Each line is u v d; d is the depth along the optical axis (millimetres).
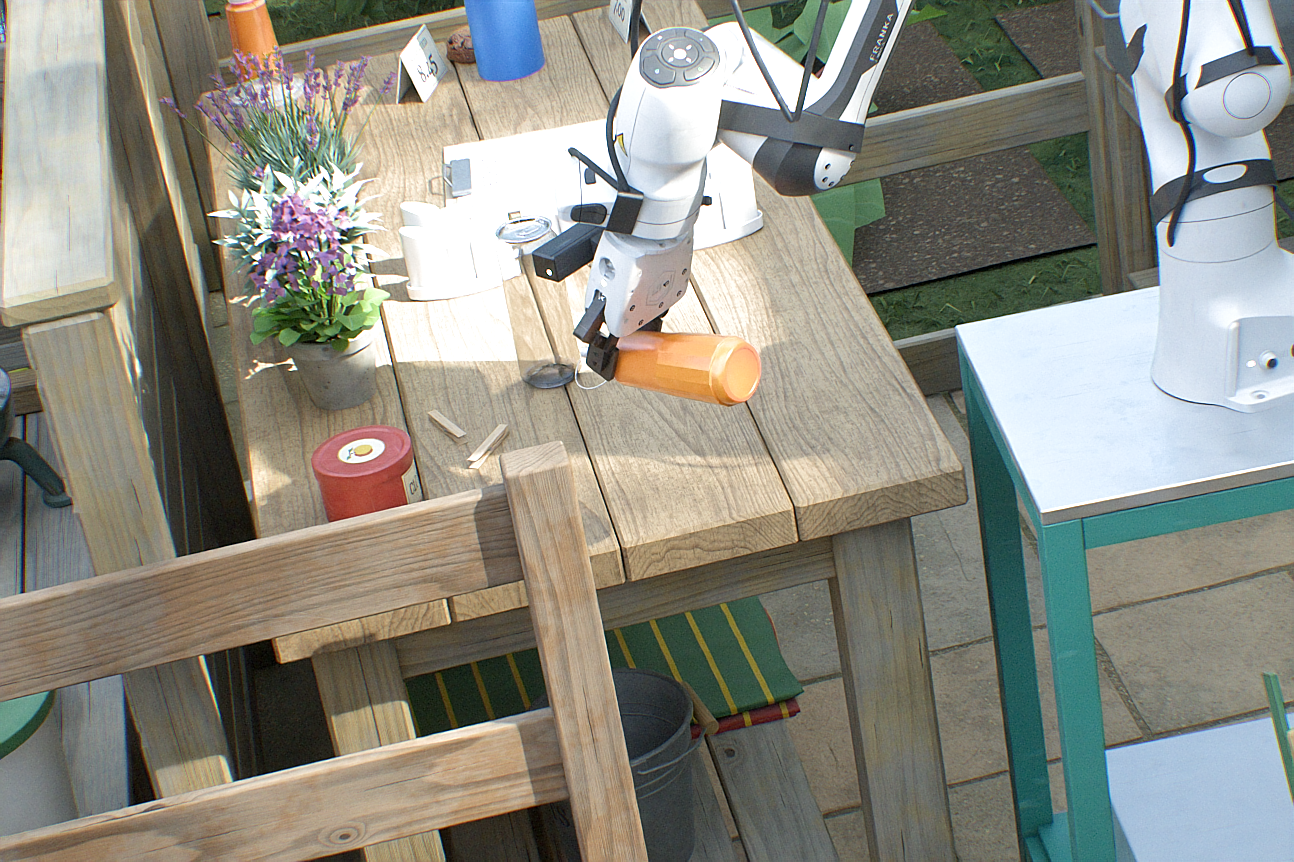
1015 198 5359
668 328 3224
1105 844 2915
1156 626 4027
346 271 3277
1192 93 2647
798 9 6330
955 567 4233
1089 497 2739
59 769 3046
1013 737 3271
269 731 4137
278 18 6773
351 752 2956
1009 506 3134
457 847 3399
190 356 4039
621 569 2862
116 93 3855
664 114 2563
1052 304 5001
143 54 5131
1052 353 2986
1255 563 4123
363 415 3158
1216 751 3229
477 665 3679
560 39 4007
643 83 2560
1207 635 3990
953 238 5257
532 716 2773
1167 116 2788
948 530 4322
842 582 2974
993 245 5203
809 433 2978
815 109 2587
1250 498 2754
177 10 4113
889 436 2948
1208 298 2813
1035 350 2997
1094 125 4470
